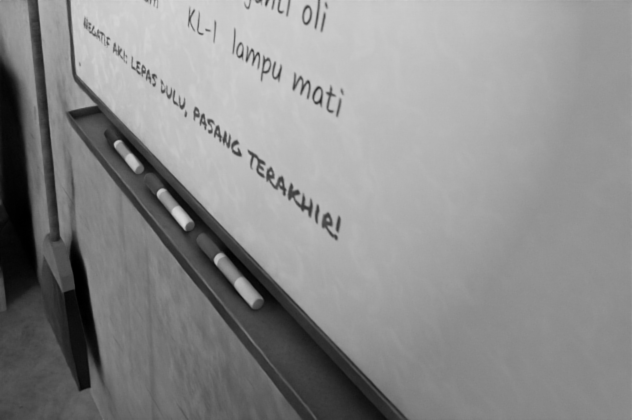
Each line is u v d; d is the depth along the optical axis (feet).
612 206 1.413
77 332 5.532
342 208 2.249
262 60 2.559
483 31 1.638
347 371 2.346
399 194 1.991
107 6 4.020
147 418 4.728
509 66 1.587
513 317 1.685
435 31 1.773
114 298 5.015
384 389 2.193
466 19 1.678
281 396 2.943
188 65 3.145
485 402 1.811
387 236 2.067
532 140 1.561
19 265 7.889
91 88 4.548
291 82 2.407
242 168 2.826
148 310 4.362
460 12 1.691
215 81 2.927
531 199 1.587
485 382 1.800
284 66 2.432
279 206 2.607
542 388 1.639
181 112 3.294
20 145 7.375
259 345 2.550
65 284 5.528
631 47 1.330
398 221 2.012
